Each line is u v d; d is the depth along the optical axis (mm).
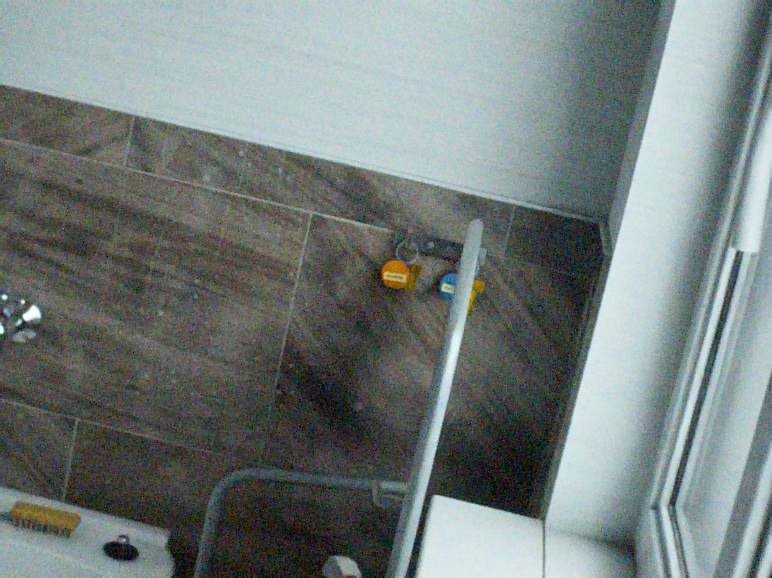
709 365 1994
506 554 2010
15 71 2296
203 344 2339
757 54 1994
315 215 2291
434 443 1588
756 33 1989
